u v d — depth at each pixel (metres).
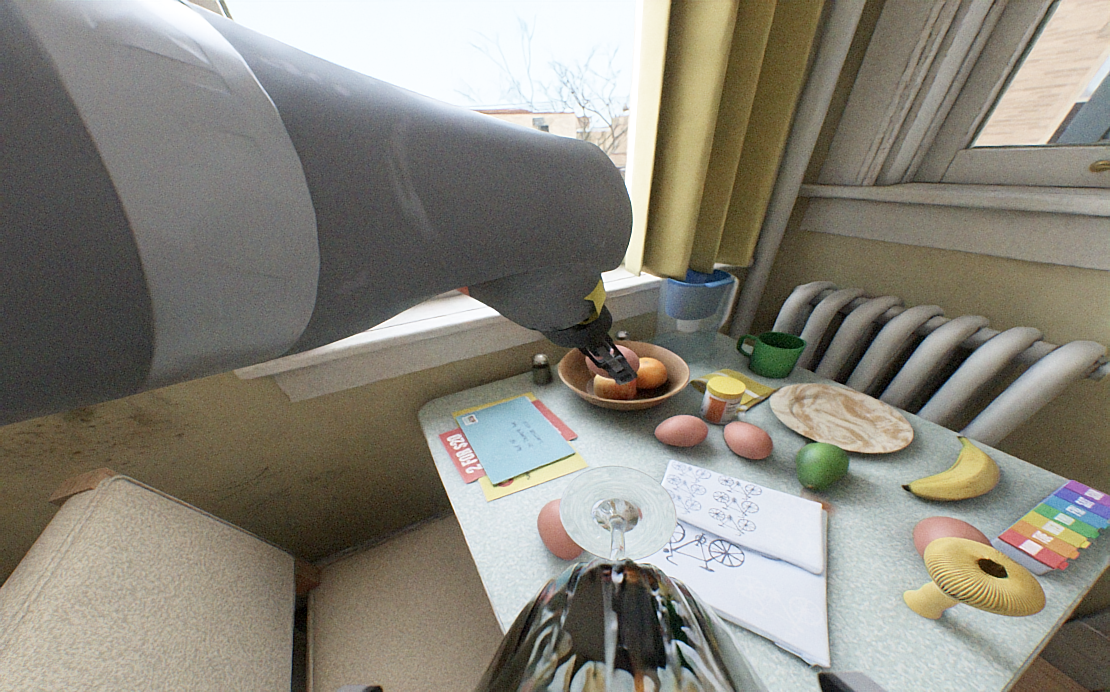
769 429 0.603
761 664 0.333
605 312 0.367
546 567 0.420
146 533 0.390
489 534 0.459
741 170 0.665
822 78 0.666
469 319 0.651
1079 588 0.376
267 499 0.739
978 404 0.747
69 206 0.057
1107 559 0.400
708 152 0.555
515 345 0.768
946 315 0.736
